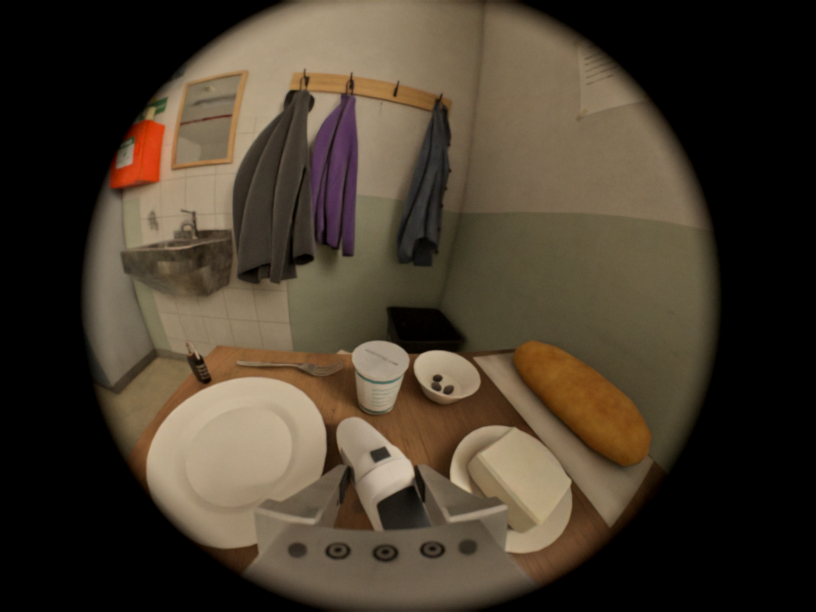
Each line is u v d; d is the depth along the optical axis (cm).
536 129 45.0
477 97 73.6
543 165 45.4
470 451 18.7
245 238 52.4
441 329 103.6
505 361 39.5
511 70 47.7
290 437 18.0
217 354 27.2
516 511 10.8
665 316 18.9
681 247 15.6
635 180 22.1
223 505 9.1
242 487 11.4
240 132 60.2
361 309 108.3
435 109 65.1
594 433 17.6
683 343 15.2
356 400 25.9
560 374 25.6
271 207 56.3
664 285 19.3
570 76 27.4
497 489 13.0
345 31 48.9
